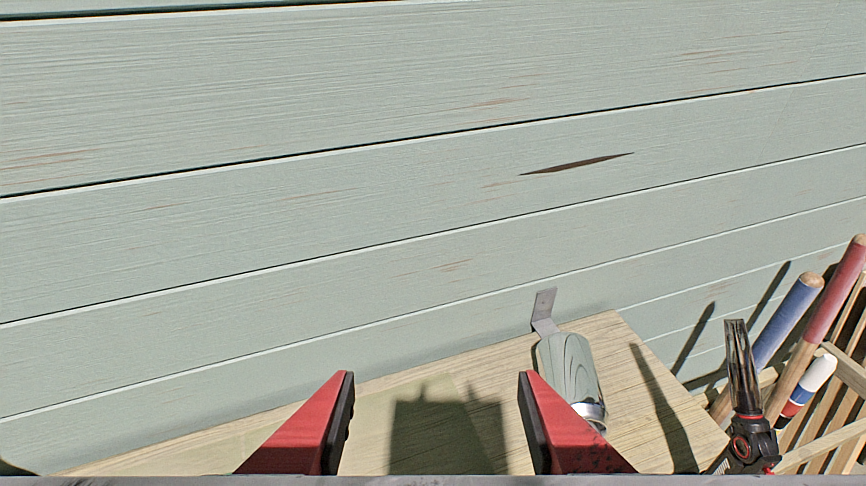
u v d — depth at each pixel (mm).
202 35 302
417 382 560
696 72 473
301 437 104
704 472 433
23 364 401
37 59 280
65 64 286
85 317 395
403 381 562
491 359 590
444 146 420
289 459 97
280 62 329
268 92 338
